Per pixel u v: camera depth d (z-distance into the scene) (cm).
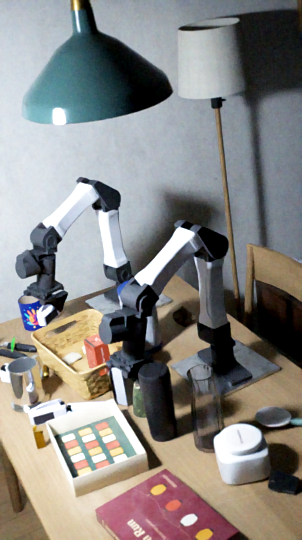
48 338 239.1
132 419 206.2
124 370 195.1
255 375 214.4
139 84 168.5
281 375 214.7
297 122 316.7
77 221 290.5
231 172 311.5
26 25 259.9
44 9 260.6
